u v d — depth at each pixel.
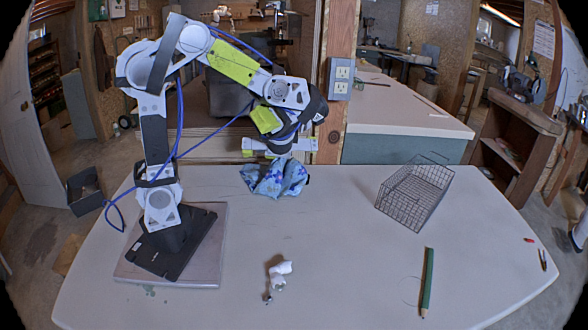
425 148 0.763
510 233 0.476
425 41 3.270
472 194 0.619
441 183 0.627
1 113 0.802
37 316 0.606
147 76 0.252
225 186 0.613
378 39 3.939
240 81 0.328
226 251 0.443
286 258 0.439
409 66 3.827
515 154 1.575
